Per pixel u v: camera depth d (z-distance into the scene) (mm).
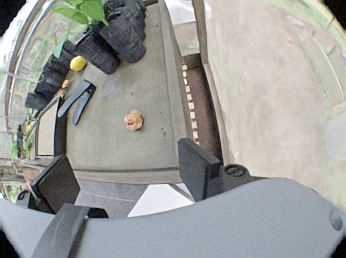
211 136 986
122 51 239
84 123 321
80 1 68
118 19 158
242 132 924
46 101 399
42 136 362
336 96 428
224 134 813
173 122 208
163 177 200
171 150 241
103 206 1174
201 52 782
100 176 235
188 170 70
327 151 583
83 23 170
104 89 318
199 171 55
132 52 253
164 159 242
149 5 355
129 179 215
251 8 1010
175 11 1006
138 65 293
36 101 331
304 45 687
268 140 854
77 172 260
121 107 285
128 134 267
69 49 353
